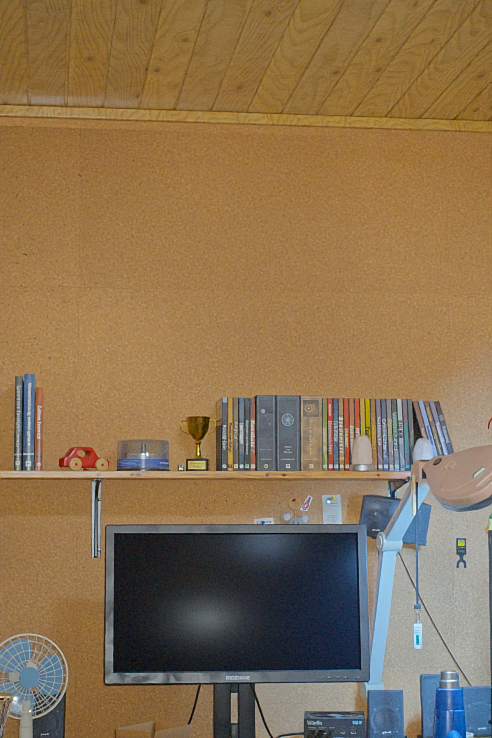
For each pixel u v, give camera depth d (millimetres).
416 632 3509
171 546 3503
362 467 3739
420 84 3729
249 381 3932
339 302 3986
